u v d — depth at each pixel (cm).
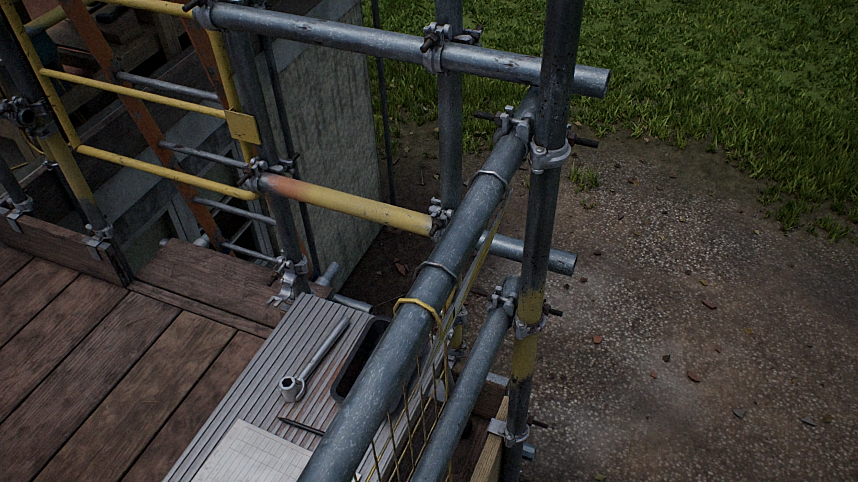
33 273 241.8
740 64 794.2
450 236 87.8
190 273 238.4
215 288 232.7
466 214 90.7
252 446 133.3
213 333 218.4
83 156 270.0
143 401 200.7
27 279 239.8
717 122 706.0
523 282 124.6
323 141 470.9
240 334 217.6
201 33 158.6
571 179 652.4
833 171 637.8
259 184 159.1
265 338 216.3
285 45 387.1
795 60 793.3
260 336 217.0
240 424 137.0
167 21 316.5
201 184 181.3
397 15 916.2
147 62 351.1
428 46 110.0
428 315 79.4
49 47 286.3
